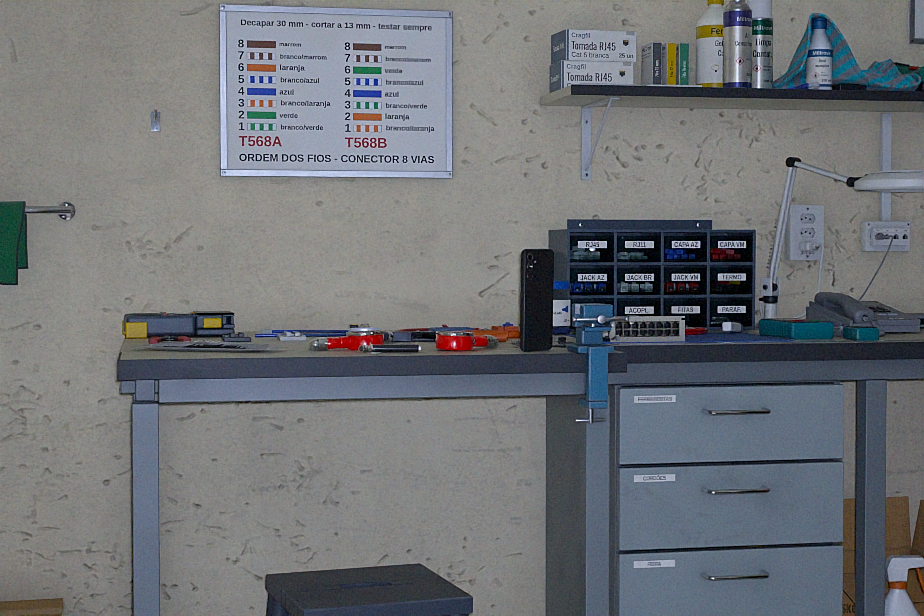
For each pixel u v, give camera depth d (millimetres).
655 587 2717
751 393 2739
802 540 2768
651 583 2715
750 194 3330
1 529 3048
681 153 3296
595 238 3250
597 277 3111
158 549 2399
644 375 2727
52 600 3044
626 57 3141
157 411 2391
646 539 2710
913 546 3338
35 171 3036
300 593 2699
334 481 3174
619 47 3136
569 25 3238
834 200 3368
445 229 3201
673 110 3289
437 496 3218
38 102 3032
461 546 3232
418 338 2793
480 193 3213
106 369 3076
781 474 2756
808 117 3350
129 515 3095
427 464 3211
